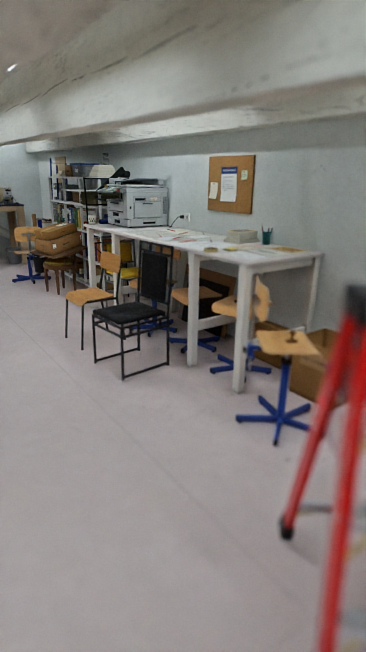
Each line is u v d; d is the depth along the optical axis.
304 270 3.376
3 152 7.641
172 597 1.602
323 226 3.163
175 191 4.607
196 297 3.363
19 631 1.479
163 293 3.403
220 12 1.966
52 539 1.847
